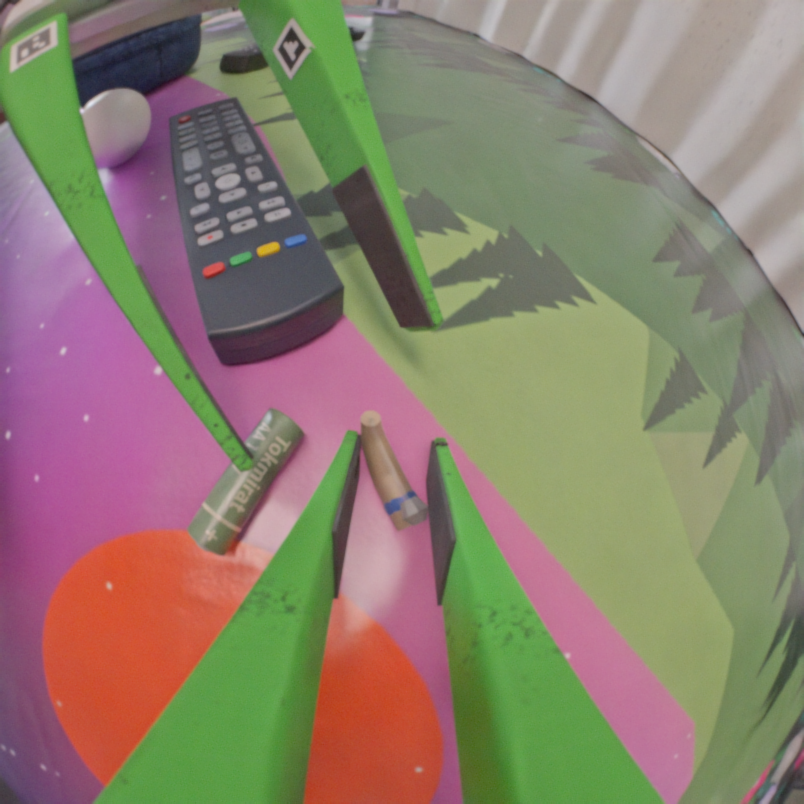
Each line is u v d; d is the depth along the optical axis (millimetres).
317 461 122
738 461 163
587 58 334
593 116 327
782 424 190
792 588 138
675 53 218
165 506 105
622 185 251
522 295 168
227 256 118
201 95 209
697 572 131
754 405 186
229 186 130
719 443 163
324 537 63
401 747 88
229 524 97
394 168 190
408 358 143
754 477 162
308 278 120
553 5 295
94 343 119
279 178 139
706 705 102
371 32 342
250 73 234
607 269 192
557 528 129
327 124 83
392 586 111
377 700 95
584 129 292
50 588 79
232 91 214
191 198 127
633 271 199
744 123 209
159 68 184
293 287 117
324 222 163
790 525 157
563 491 135
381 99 230
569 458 140
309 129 88
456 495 82
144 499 104
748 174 255
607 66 328
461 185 194
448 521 74
